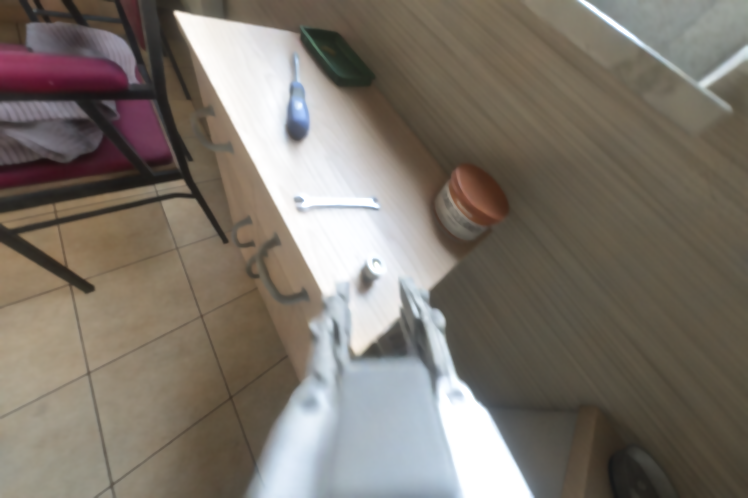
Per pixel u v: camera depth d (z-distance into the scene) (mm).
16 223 766
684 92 206
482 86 357
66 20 1206
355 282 256
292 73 414
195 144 1180
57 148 464
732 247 231
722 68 229
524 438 421
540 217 353
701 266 250
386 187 358
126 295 784
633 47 219
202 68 339
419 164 429
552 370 416
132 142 585
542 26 285
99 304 747
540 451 381
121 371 693
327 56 491
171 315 804
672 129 236
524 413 468
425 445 51
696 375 279
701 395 281
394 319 252
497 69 335
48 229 790
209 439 695
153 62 444
